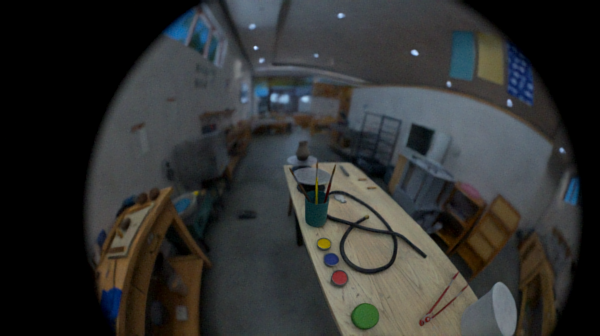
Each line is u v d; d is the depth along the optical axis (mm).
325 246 428
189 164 996
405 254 451
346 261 397
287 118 5251
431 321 267
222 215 1451
